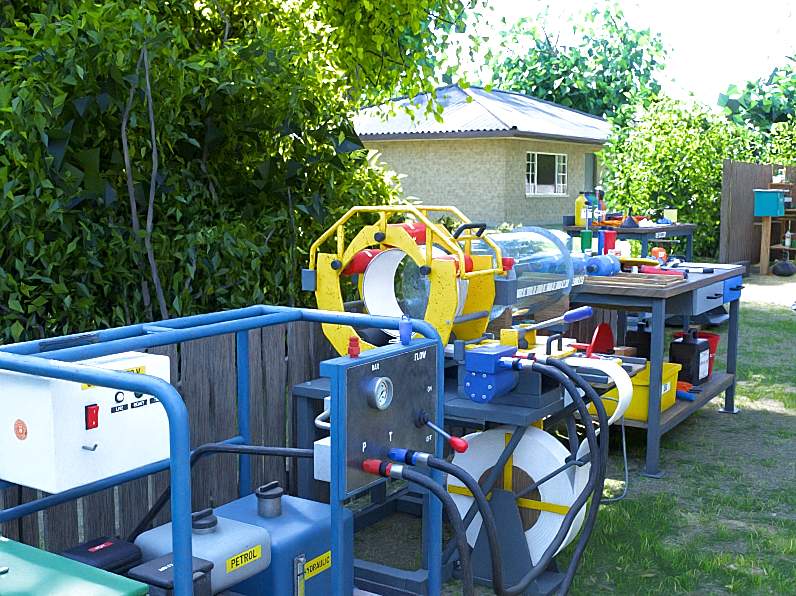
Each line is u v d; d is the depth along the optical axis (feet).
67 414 5.776
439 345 7.295
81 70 12.243
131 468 6.243
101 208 13.931
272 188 16.545
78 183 12.462
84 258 12.258
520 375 8.586
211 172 17.089
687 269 14.379
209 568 5.622
